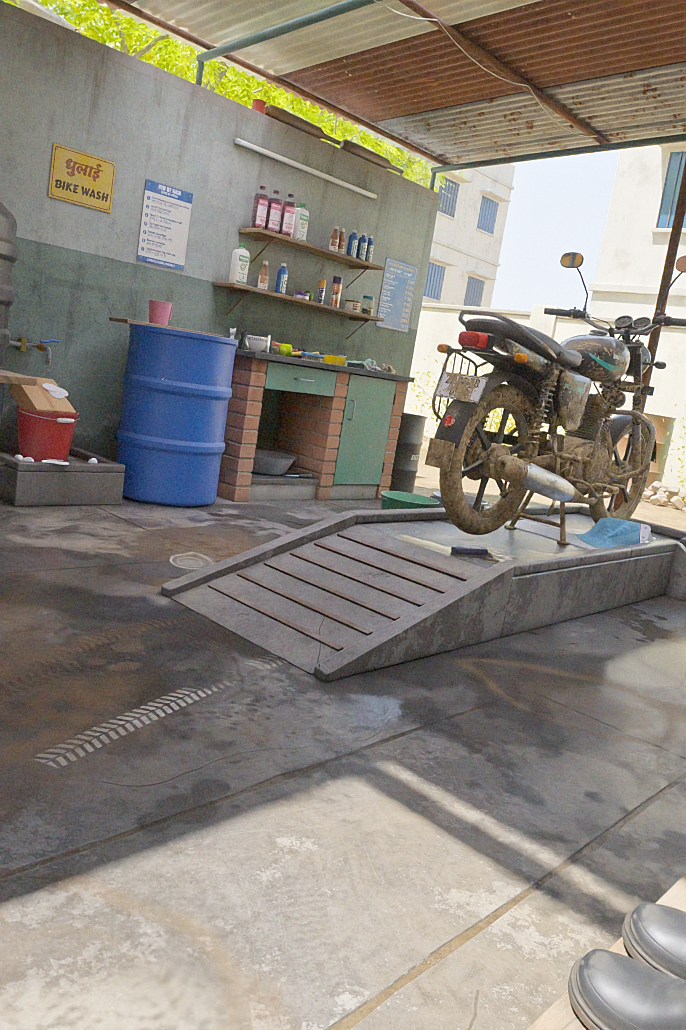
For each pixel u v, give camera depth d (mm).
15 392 3723
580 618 3109
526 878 1353
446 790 1615
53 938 1047
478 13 3511
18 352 3814
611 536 3602
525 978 1112
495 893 1299
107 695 1799
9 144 3550
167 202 4190
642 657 2721
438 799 1575
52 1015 923
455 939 1178
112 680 1880
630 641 2897
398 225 5507
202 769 1547
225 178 4417
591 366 3336
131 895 1158
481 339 2798
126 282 4137
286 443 5070
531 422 3202
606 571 3199
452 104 4627
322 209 4979
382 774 1641
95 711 1713
